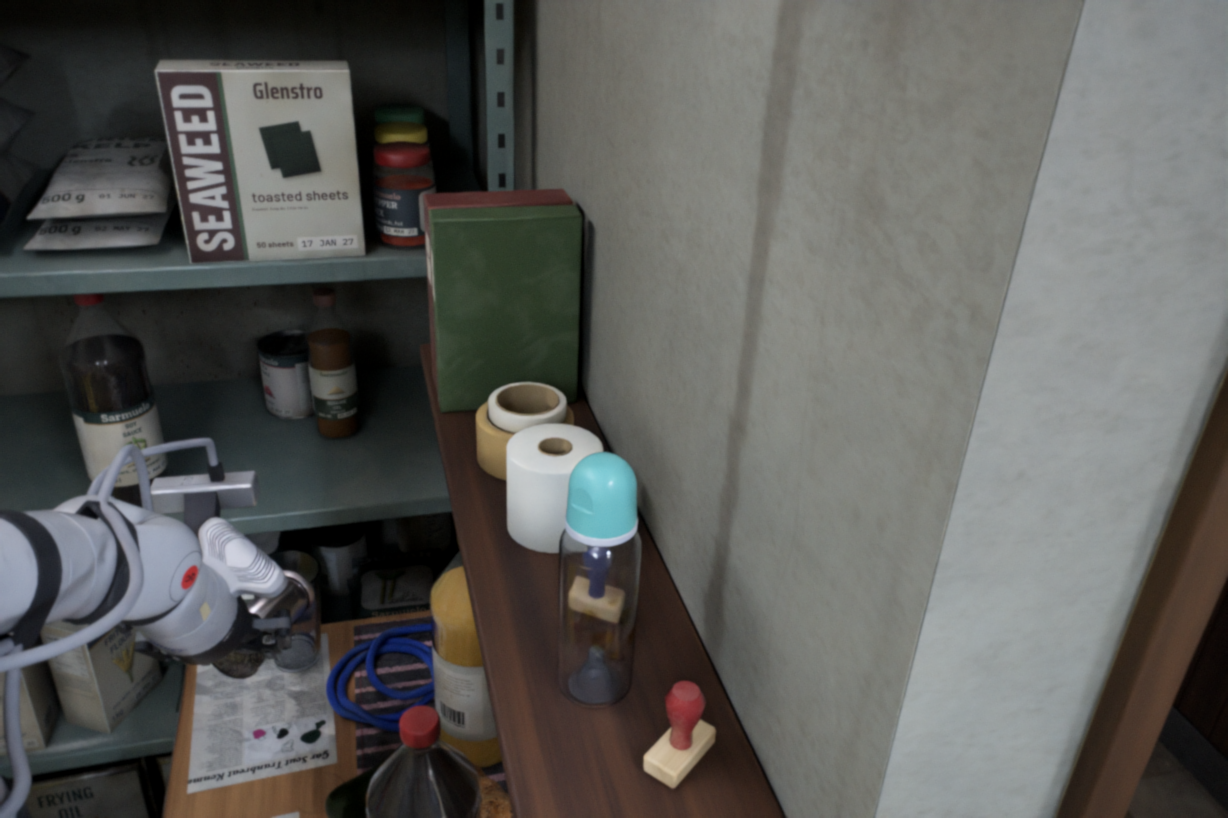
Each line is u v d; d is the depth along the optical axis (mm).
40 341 1709
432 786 922
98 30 1509
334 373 1570
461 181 1606
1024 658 503
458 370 1063
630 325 925
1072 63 348
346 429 1629
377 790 916
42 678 1575
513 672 753
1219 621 2201
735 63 630
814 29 524
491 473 979
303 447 1610
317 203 1260
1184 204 390
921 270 445
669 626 805
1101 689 531
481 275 1016
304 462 1572
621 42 874
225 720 1284
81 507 668
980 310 406
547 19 1161
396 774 932
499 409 961
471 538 893
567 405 1011
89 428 1359
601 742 699
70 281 1222
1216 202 393
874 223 481
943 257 428
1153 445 451
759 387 637
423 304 1846
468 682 1152
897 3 446
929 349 444
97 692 1559
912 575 475
